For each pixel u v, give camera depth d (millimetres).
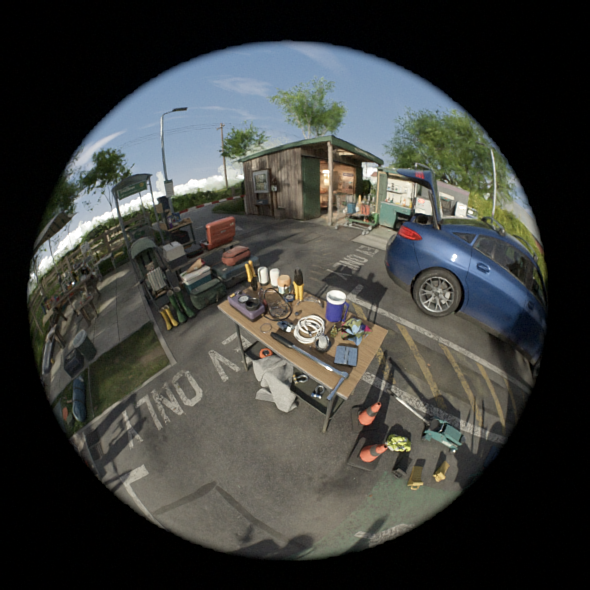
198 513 514
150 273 1957
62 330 1889
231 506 633
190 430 1104
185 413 1219
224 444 1046
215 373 1572
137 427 1006
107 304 2602
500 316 1156
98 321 2177
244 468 903
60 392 810
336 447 1014
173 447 952
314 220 5896
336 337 897
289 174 5214
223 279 2606
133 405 1176
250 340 1899
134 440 891
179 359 1685
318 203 6009
